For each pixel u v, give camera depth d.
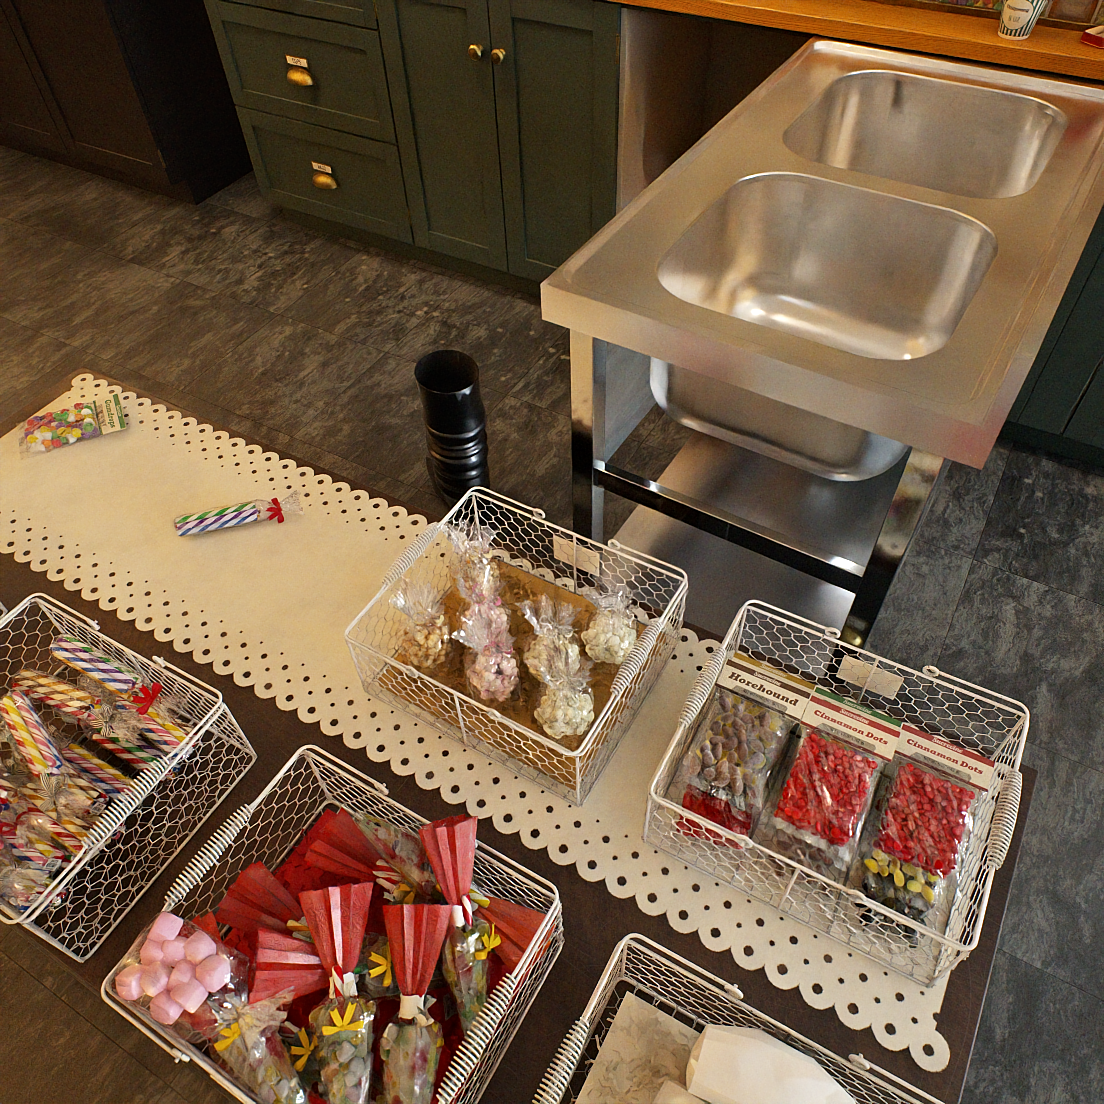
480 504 1.980
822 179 1.356
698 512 1.328
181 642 1.283
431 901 0.923
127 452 1.557
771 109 1.520
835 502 1.707
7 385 2.444
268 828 1.093
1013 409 2.029
